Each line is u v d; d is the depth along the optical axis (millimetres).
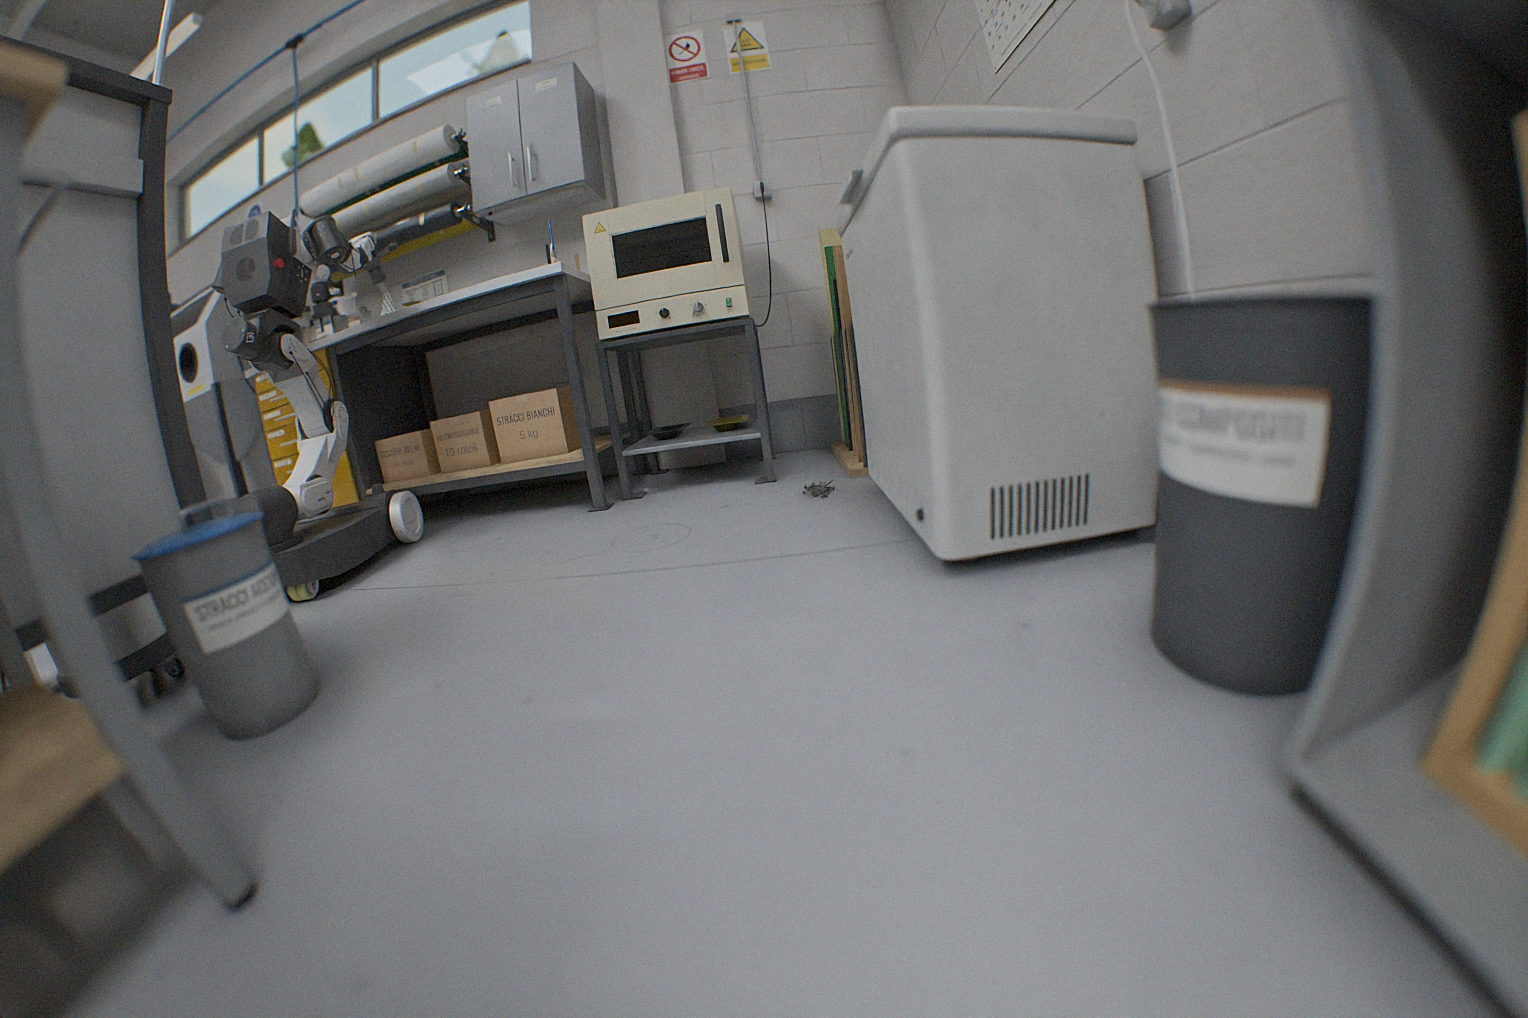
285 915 276
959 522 838
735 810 446
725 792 472
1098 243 703
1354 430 282
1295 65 334
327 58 1897
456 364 2345
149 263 567
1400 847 129
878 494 1471
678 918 328
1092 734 439
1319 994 111
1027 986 219
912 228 736
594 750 555
